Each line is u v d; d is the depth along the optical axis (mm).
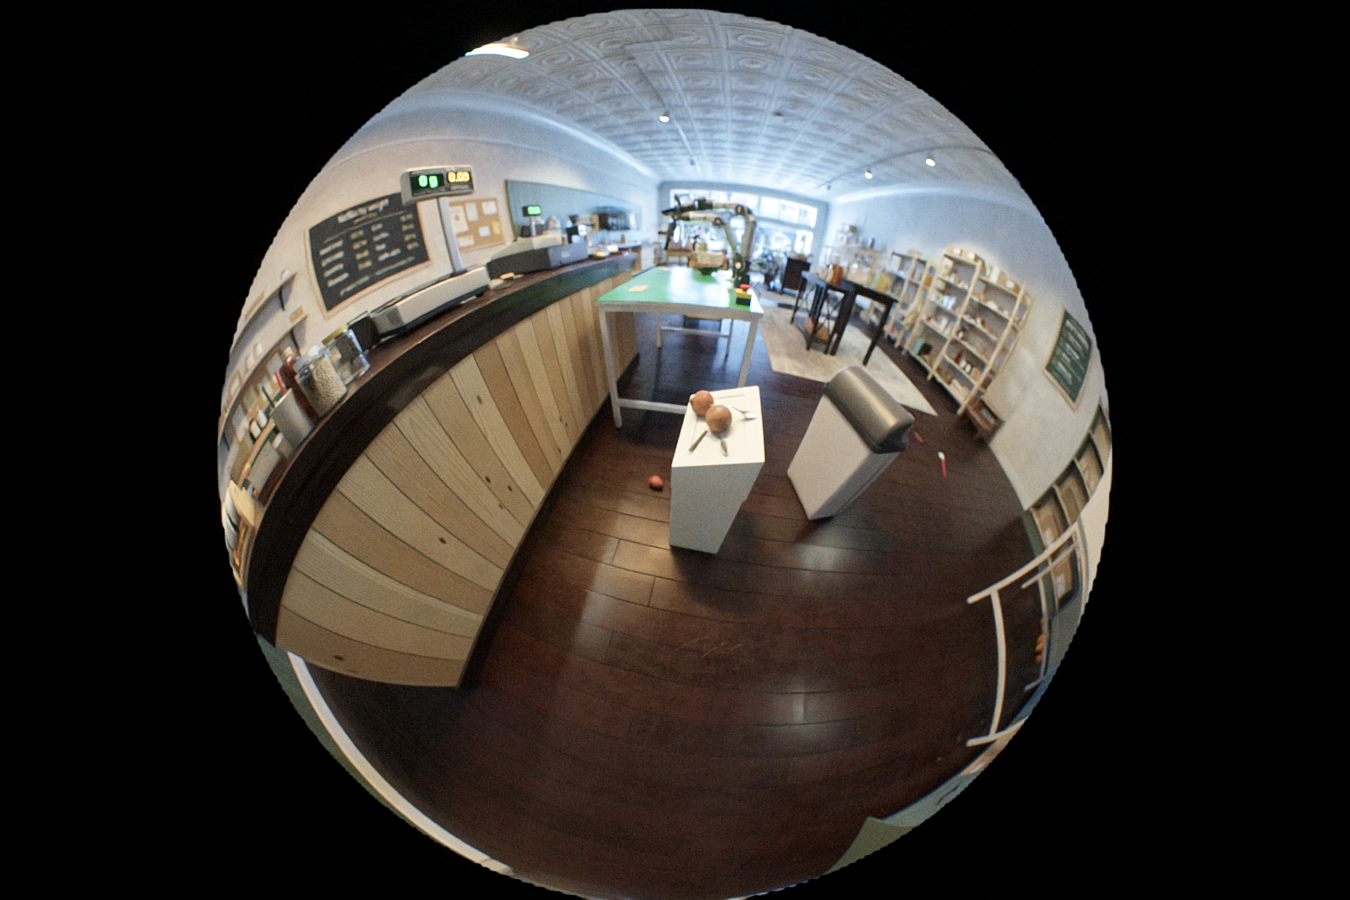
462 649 569
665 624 821
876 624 736
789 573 939
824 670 655
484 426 670
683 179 5814
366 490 317
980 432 1505
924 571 850
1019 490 1040
